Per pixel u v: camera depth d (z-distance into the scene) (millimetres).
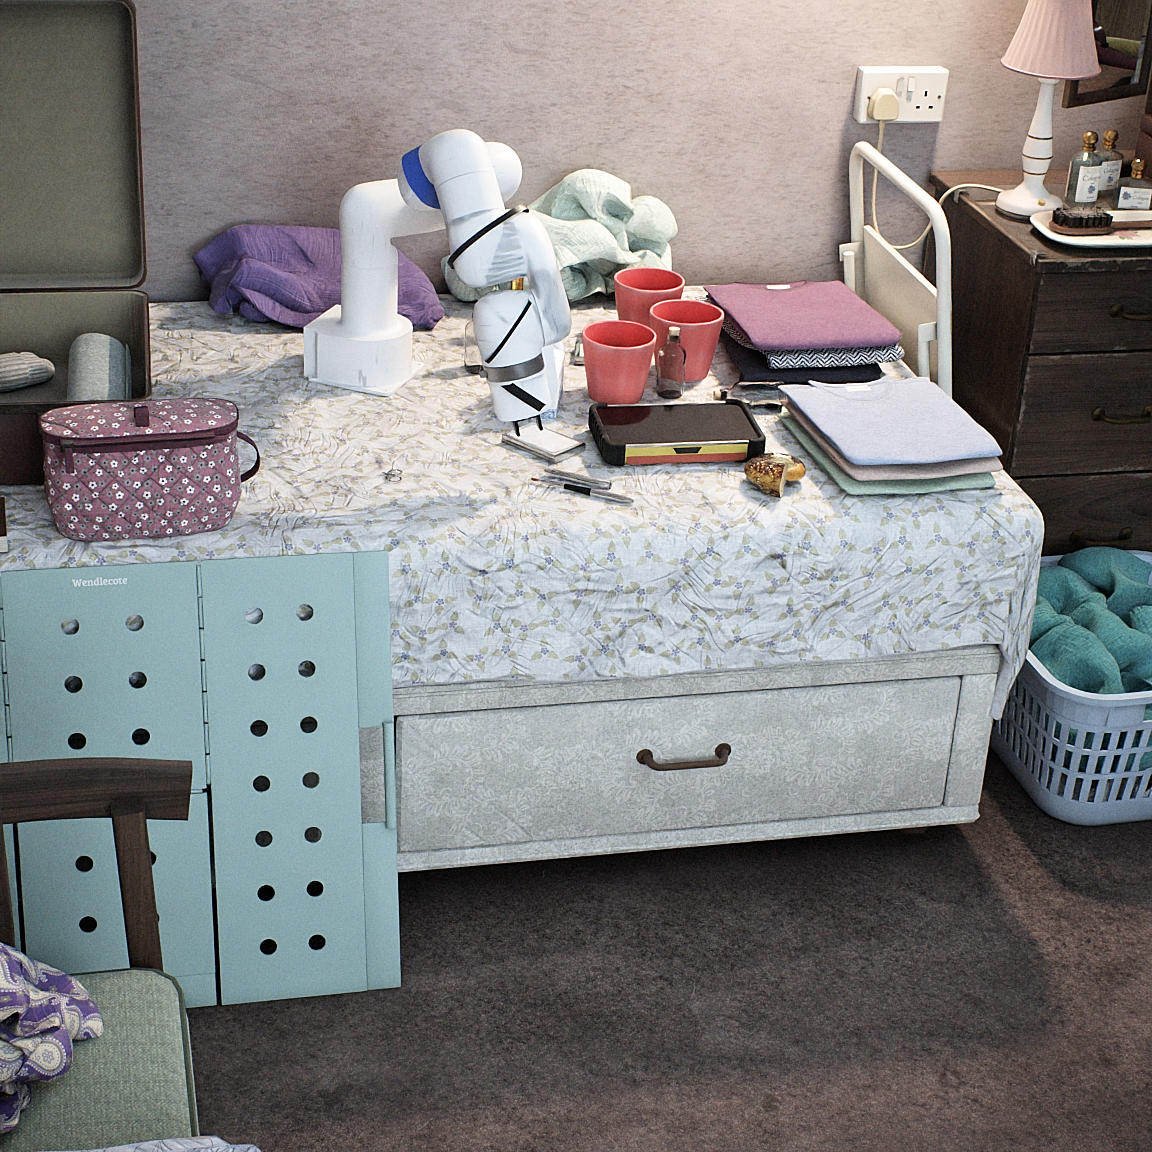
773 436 2994
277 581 2626
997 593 2880
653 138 3458
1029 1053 2712
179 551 2614
